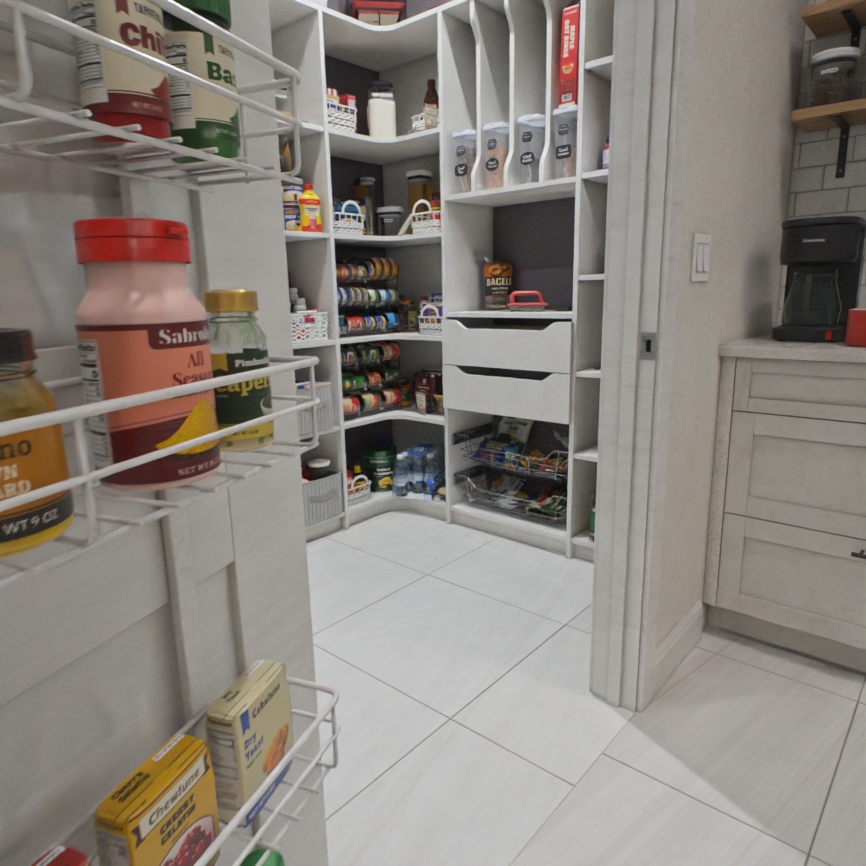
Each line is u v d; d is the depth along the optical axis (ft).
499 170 8.233
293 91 1.362
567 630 6.706
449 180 8.776
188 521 1.635
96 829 1.221
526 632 6.686
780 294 7.254
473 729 5.237
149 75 1.101
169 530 1.537
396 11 9.155
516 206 9.331
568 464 8.196
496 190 8.176
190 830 1.355
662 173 4.455
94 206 1.353
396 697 5.673
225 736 1.487
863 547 5.453
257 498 1.906
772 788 4.552
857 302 6.187
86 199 1.333
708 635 6.544
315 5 8.069
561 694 5.657
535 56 8.164
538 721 5.313
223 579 1.825
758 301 6.647
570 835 4.205
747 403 5.860
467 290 9.388
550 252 9.102
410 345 11.149
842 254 5.623
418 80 10.011
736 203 5.700
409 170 10.457
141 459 1.023
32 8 0.811
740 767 4.756
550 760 4.873
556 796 4.529
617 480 5.071
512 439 9.747
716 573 6.337
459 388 9.080
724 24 4.930
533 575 8.002
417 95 10.076
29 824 1.294
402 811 4.431
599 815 4.358
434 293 9.662
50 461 0.932
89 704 1.415
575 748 4.992
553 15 7.442
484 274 9.651
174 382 1.154
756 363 5.749
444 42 8.354
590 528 8.238
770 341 6.100
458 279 9.198
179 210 1.582
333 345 9.090
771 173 6.408
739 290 6.099
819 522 5.643
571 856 4.050
